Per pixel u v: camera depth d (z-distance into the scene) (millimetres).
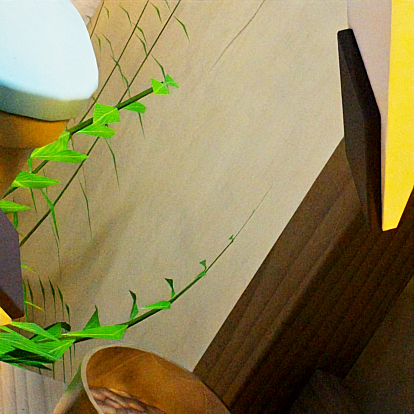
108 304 848
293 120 723
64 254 1000
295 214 516
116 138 1033
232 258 702
